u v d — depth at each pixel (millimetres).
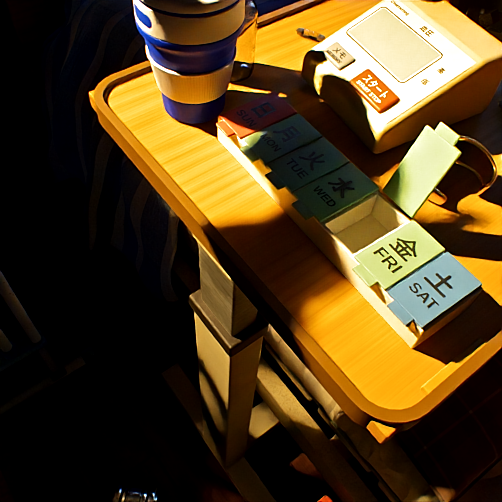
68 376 1121
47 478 1005
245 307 495
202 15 379
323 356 349
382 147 455
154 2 374
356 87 461
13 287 1239
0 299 1219
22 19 1087
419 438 626
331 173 412
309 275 391
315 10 595
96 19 959
